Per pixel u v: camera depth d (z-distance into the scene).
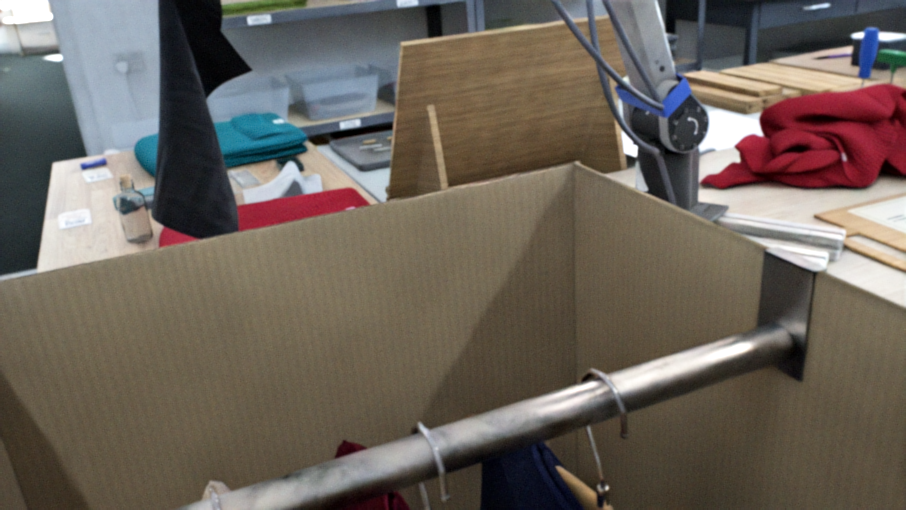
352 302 0.665
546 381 0.779
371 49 3.725
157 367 0.618
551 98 1.393
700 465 0.626
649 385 0.460
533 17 3.995
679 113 0.931
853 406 0.466
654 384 0.461
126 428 0.625
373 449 0.415
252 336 0.641
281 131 1.564
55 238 1.222
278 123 1.645
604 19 1.301
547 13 4.018
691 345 0.600
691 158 0.986
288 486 0.393
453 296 0.703
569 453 0.825
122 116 3.399
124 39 3.301
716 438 0.598
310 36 3.595
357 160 1.711
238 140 1.546
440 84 1.267
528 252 0.718
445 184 1.291
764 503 0.563
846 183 1.163
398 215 0.654
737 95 1.883
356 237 0.646
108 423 0.617
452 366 0.729
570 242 0.733
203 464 0.662
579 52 1.335
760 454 0.555
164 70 0.764
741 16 3.717
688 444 0.635
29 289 0.560
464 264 0.696
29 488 0.610
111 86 3.342
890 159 1.185
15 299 0.559
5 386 0.577
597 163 1.477
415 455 0.412
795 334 0.493
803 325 0.485
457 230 0.681
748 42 3.713
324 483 0.396
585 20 1.287
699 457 0.625
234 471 0.676
